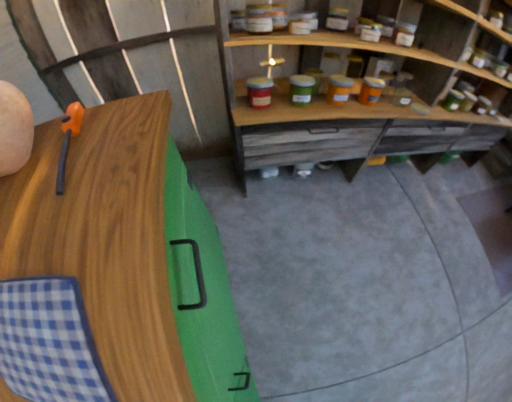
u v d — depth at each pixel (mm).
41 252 172
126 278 163
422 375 602
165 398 100
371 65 807
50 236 183
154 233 197
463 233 1067
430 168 1274
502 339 593
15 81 448
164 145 290
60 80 654
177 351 146
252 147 867
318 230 1126
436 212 1163
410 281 936
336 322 849
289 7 588
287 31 580
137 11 499
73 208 203
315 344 791
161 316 151
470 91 863
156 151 250
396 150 1020
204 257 526
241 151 873
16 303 126
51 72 597
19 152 213
